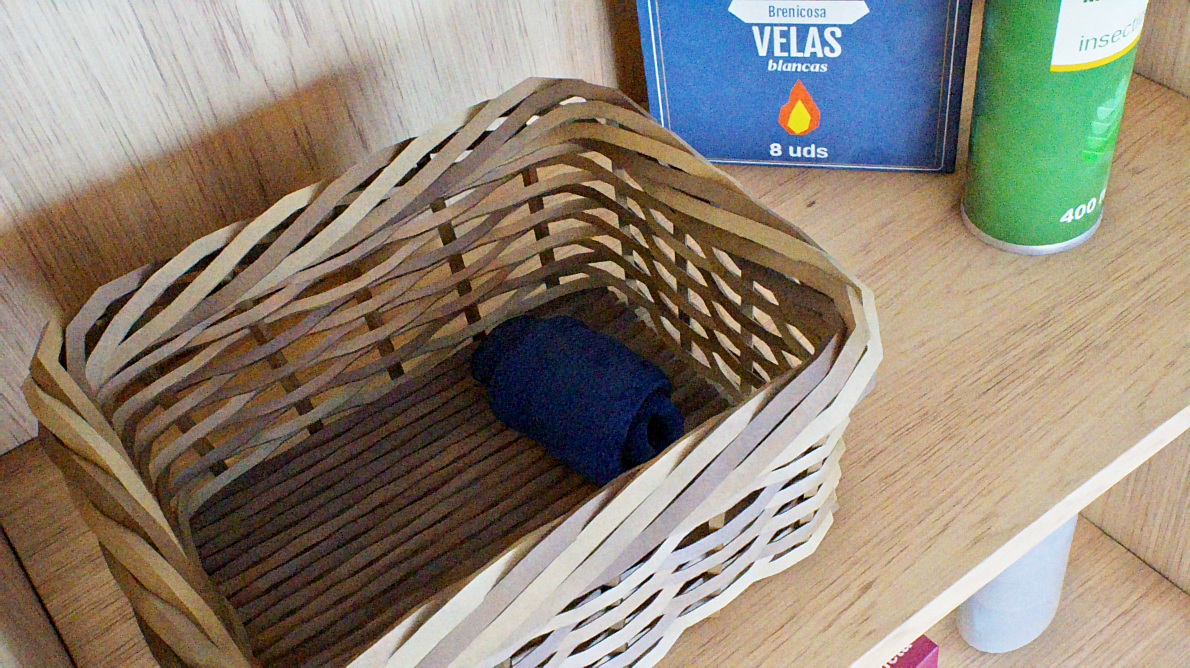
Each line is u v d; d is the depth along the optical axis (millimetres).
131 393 627
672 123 674
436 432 579
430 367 604
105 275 591
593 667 481
